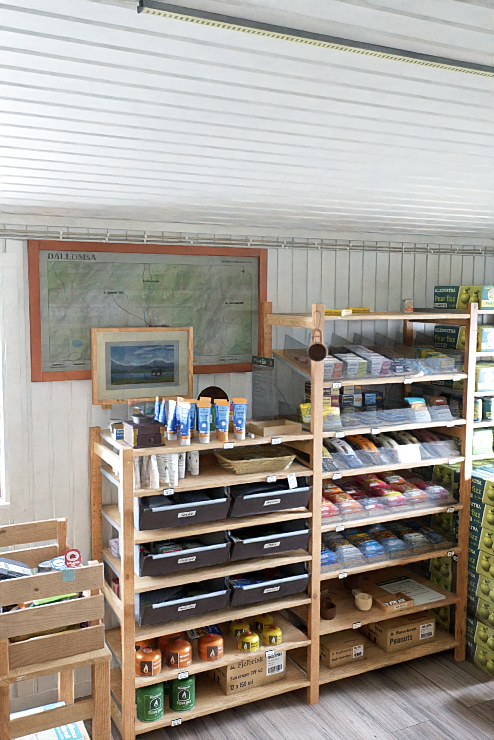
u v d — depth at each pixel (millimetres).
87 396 3158
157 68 1802
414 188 3000
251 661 3123
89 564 1958
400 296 3876
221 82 1912
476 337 3487
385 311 3842
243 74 1867
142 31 1635
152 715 2892
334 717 3120
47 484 3110
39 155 2323
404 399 3481
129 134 2203
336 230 3624
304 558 3122
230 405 3208
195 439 2961
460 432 3524
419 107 2167
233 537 3179
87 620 1957
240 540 3160
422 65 1858
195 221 3269
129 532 2744
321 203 3115
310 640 3179
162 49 1711
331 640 3404
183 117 2107
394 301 3854
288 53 1775
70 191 2704
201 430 2880
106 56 1725
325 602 3363
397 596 3526
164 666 2951
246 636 3084
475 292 3467
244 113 2111
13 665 1878
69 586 1925
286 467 3116
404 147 2509
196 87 1921
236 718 3107
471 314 3415
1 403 3012
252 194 2918
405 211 3375
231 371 3427
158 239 3228
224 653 3058
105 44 1683
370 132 2340
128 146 2299
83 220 3057
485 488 3440
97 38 1642
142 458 2939
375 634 3544
